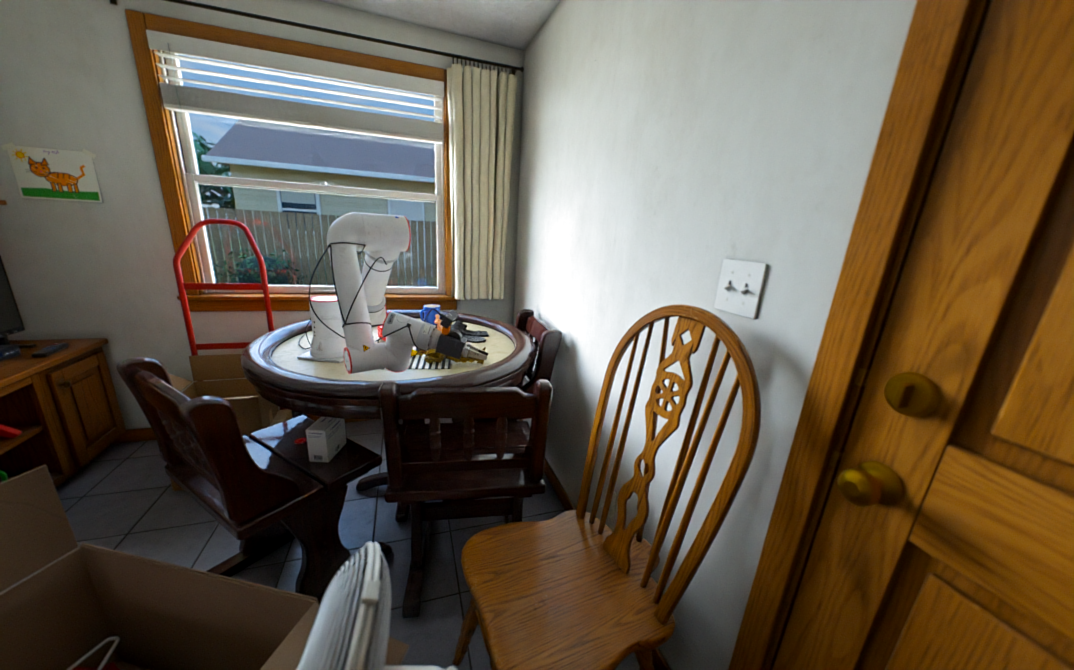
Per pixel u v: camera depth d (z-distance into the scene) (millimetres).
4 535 870
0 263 1732
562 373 1839
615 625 855
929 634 559
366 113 2030
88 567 1018
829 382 655
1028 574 463
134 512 1665
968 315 504
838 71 639
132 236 1905
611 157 1337
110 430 1987
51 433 1674
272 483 1063
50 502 940
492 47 2152
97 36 1676
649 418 965
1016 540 471
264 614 939
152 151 1838
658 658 1163
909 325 563
